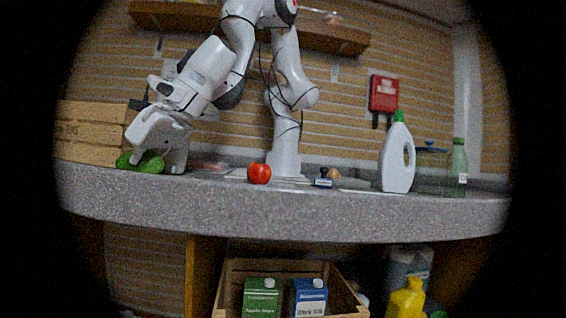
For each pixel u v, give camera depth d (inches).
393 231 15.68
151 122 13.56
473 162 44.61
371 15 44.65
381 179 27.00
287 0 24.86
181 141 20.20
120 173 13.20
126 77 37.63
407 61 45.54
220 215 14.01
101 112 17.68
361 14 44.31
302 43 40.34
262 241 40.45
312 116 42.20
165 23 36.13
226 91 20.55
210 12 33.56
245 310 19.09
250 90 40.83
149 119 13.56
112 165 17.83
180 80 16.34
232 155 39.59
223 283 23.86
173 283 37.74
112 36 37.10
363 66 44.14
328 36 36.42
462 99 47.18
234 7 21.41
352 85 43.68
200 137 39.22
